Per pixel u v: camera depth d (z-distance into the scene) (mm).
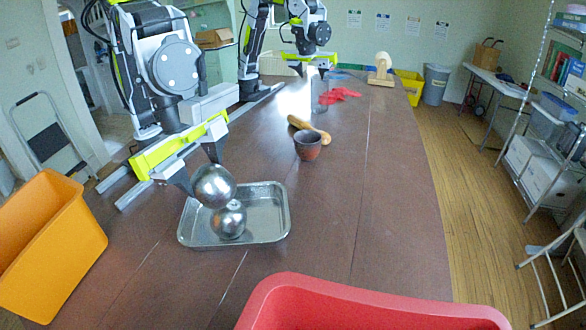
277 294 210
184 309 298
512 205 1376
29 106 1039
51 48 1099
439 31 2629
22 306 164
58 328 212
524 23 1635
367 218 456
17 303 156
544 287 812
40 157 1141
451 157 1917
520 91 1429
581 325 522
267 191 502
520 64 1830
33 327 191
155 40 212
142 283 325
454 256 1114
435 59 2885
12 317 556
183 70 215
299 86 1146
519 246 1081
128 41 209
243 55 868
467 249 1138
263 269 368
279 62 1281
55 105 1277
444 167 1797
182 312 294
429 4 2457
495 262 1031
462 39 2568
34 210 327
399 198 498
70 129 1468
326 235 426
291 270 367
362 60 3258
